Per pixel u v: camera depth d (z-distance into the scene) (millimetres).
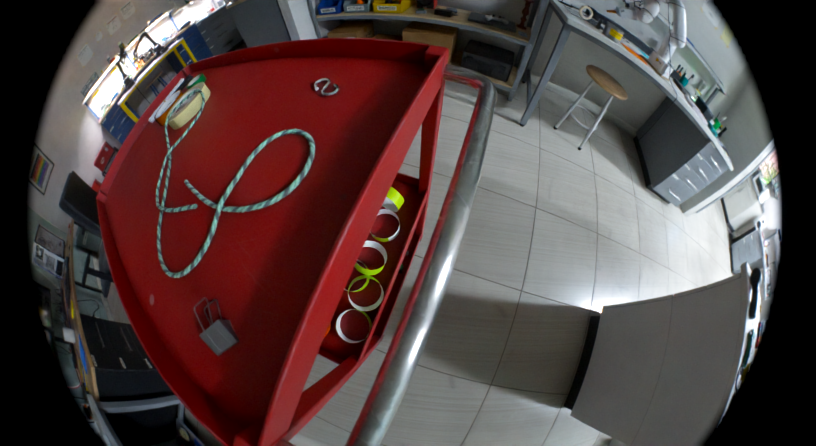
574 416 538
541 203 1069
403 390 114
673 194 860
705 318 177
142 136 271
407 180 542
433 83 209
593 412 456
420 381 776
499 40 1294
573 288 886
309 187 180
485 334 842
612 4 547
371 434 98
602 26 617
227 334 125
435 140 354
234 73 292
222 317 137
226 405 105
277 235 164
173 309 135
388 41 228
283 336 134
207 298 142
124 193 205
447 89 1435
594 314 821
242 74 284
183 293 143
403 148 190
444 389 757
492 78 1321
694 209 850
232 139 213
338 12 1150
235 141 211
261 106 233
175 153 219
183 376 104
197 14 1436
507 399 712
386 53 247
